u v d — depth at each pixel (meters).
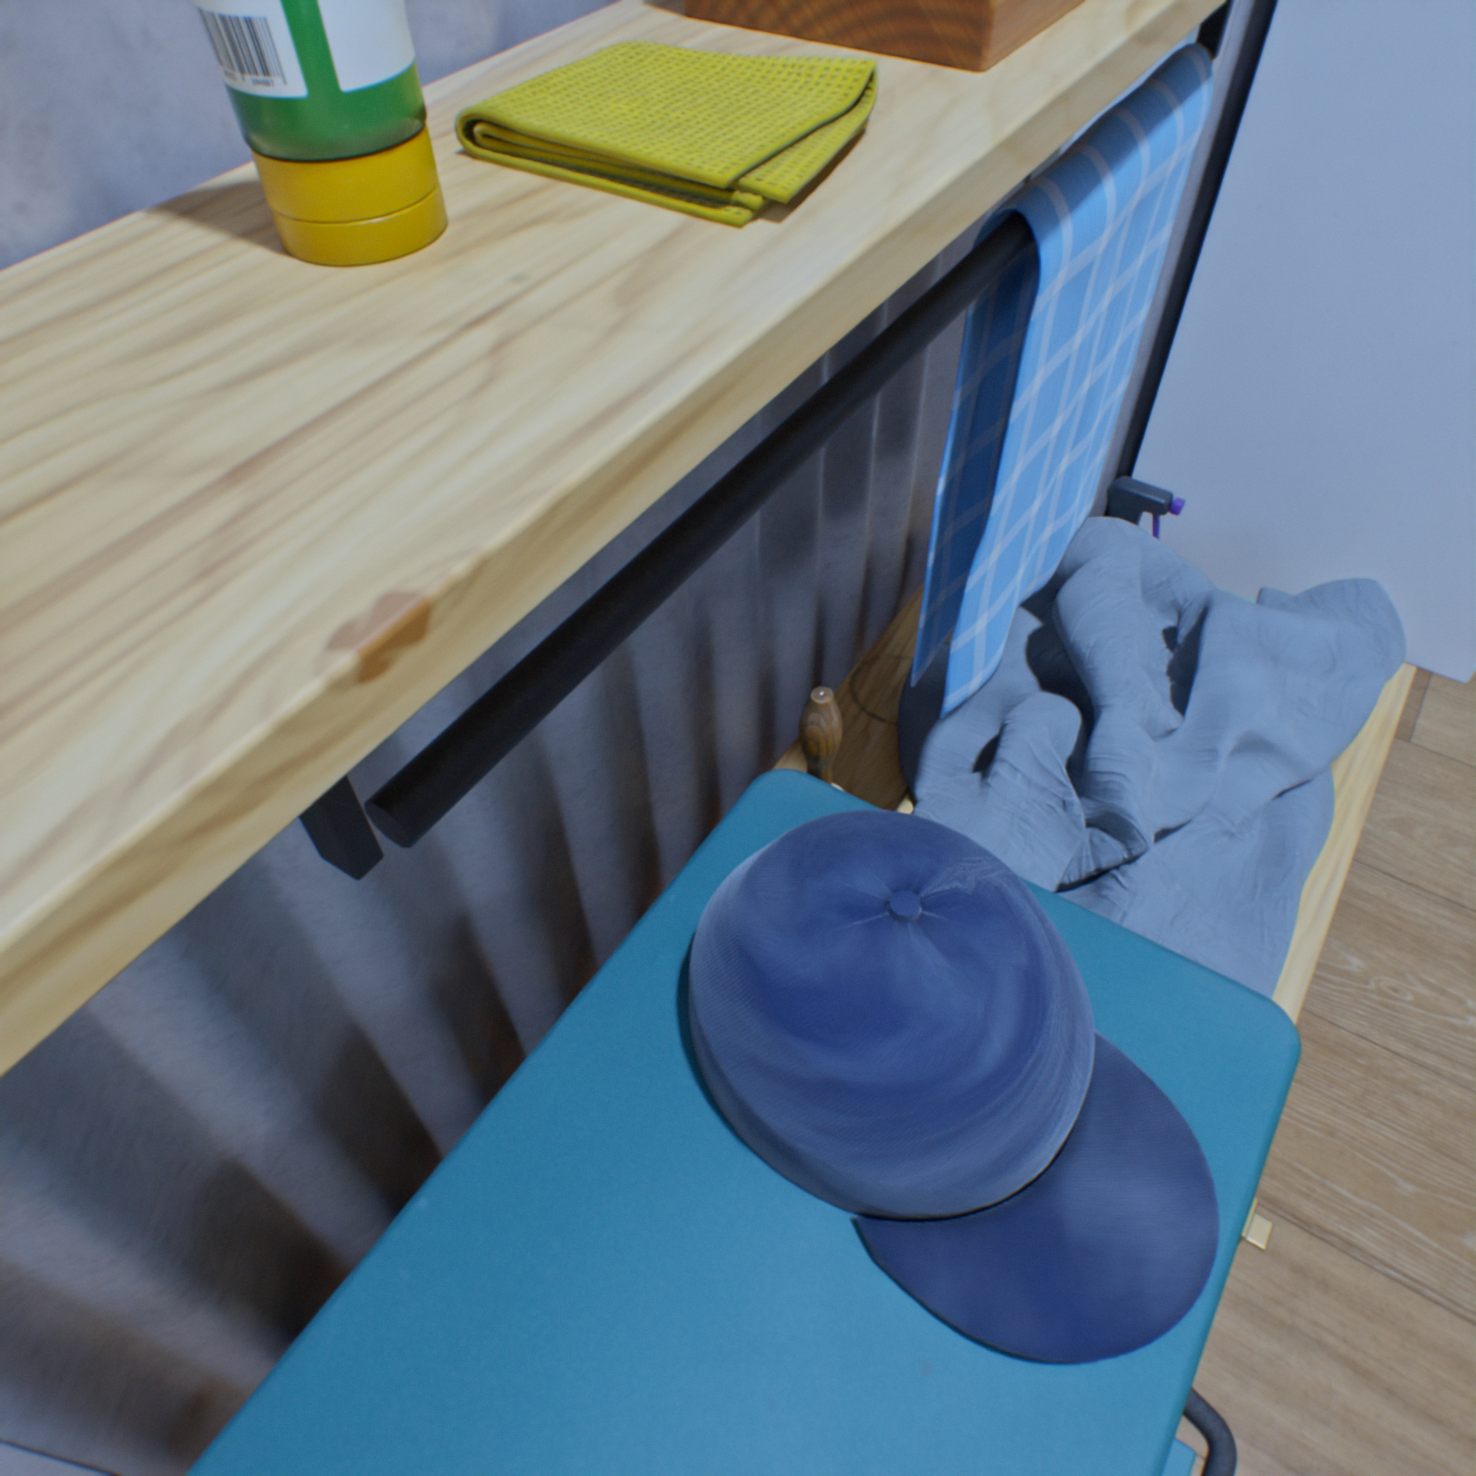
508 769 0.526
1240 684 0.706
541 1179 0.457
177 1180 0.453
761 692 0.795
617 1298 0.426
